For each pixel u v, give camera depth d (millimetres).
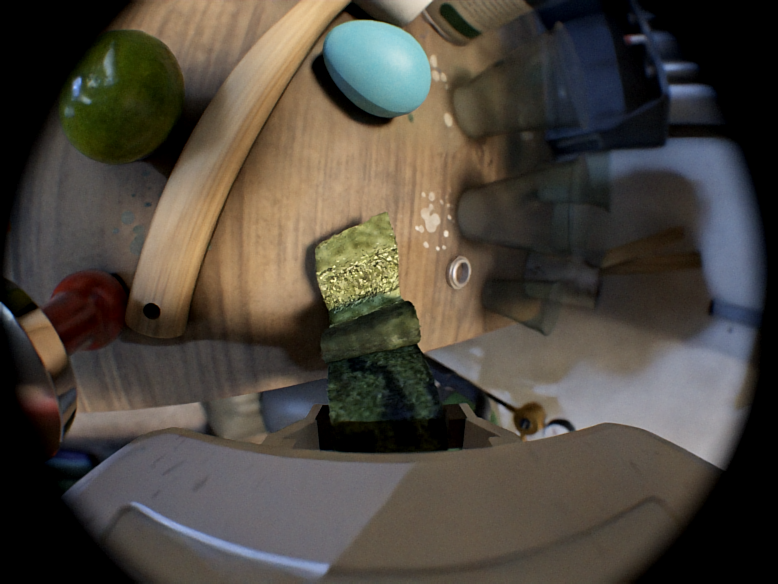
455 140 213
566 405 406
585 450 54
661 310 267
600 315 359
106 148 51
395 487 52
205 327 121
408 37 98
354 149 155
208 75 90
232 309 129
